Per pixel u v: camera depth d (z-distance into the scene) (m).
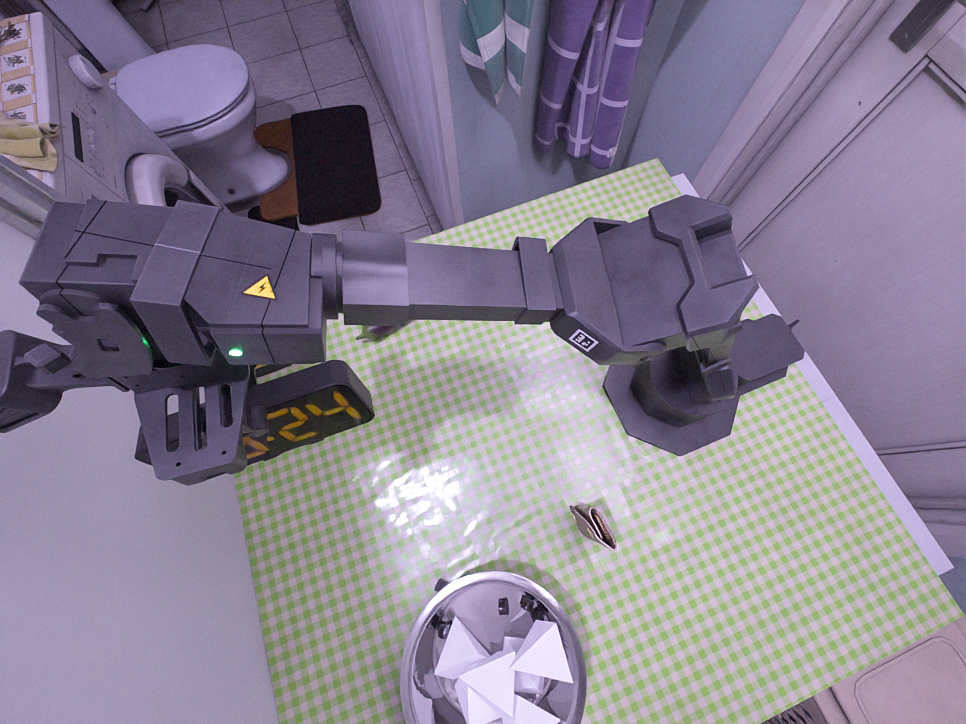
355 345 0.672
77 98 0.797
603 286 0.257
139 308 0.166
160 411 0.255
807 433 0.618
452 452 0.615
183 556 0.463
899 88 0.659
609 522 0.581
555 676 0.449
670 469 0.603
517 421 0.629
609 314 0.252
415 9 0.774
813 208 0.874
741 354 0.602
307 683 0.524
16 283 0.391
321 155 1.730
